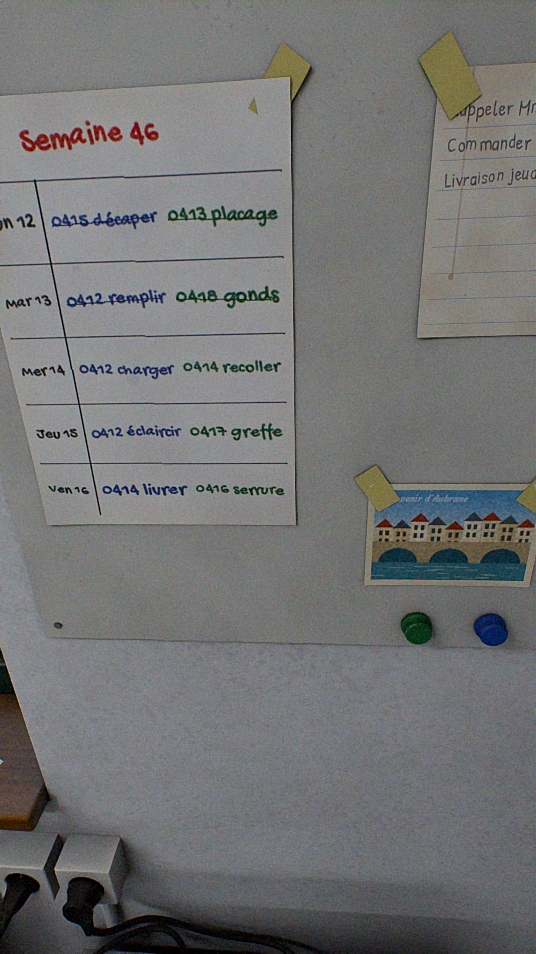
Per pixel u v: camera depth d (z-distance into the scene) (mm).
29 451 373
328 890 589
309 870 575
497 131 273
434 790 504
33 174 297
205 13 261
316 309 318
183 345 332
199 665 456
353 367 332
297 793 520
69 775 533
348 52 264
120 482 378
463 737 471
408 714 463
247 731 487
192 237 305
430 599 404
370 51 263
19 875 560
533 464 351
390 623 417
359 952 641
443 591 400
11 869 548
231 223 300
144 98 277
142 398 349
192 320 325
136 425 358
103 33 268
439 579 394
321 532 385
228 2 259
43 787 544
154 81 275
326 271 309
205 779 521
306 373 335
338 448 356
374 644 427
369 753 488
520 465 352
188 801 538
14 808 522
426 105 271
